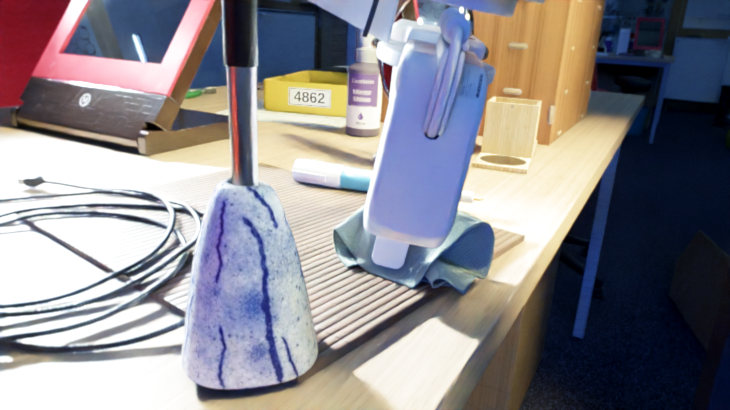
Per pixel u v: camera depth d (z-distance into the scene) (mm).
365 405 214
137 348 242
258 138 688
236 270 205
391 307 281
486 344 271
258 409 208
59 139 627
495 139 642
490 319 283
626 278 2111
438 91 195
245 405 210
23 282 296
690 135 5465
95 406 205
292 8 3936
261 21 3224
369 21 262
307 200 444
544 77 719
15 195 432
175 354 240
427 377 233
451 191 212
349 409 211
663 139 5161
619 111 1127
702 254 1729
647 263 2264
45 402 206
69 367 227
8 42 1176
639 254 2355
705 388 515
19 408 202
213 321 208
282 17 3385
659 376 1504
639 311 1859
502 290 315
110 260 318
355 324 263
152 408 206
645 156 4360
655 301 1937
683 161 4249
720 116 6167
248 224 205
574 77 820
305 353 223
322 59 4319
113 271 307
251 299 207
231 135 206
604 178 1520
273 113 877
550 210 464
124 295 287
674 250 2421
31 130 666
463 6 251
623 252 2368
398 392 222
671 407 1379
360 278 311
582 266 1983
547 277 1343
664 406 1381
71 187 445
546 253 395
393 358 245
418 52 217
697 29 7197
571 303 1890
